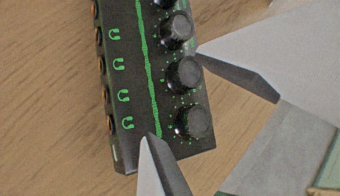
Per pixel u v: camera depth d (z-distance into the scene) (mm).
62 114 136
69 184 133
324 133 1669
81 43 147
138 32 137
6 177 116
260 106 215
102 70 132
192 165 173
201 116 132
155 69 139
